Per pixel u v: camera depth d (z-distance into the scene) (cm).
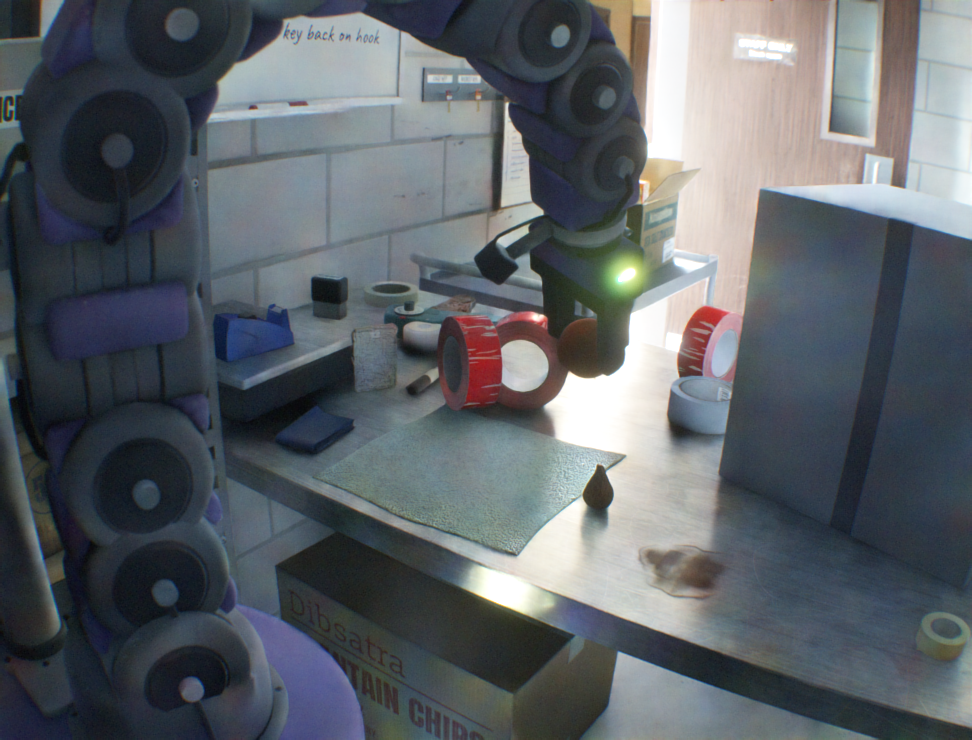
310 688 59.2
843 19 277.7
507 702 109.7
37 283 37.3
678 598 76.1
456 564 83.2
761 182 305.6
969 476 73.4
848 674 64.1
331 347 117.9
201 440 45.6
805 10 275.3
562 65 51.9
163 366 43.6
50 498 46.8
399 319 143.4
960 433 73.8
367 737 133.9
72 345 39.2
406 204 185.2
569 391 125.5
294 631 65.8
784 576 79.4
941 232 72.3
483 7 46.0
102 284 40.0
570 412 118.0
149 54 35.0
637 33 856.6
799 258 86.6
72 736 49.7
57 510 44.5
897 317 78.0
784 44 284.0
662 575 79.8
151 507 43.1
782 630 70.8
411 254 182.6
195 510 46.2
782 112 292.7
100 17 32.9
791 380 90.2
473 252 212.9
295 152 152.8
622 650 74.1
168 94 36.7
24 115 37.5
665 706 146.6
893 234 76.7
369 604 126.8
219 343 109.4
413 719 124.0
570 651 121.5
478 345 110.0
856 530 85.8
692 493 96.3
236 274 147.3
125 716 45.2
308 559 137.6
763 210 89.2
